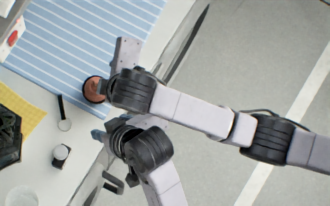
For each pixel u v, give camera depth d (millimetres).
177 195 1523
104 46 1857
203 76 2822
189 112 1483
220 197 2742
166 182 1497
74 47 1854
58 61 1847
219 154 2770
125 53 1541
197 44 2844
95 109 1827
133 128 1534
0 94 1827
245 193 2747
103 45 1857
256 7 2877
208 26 2858
